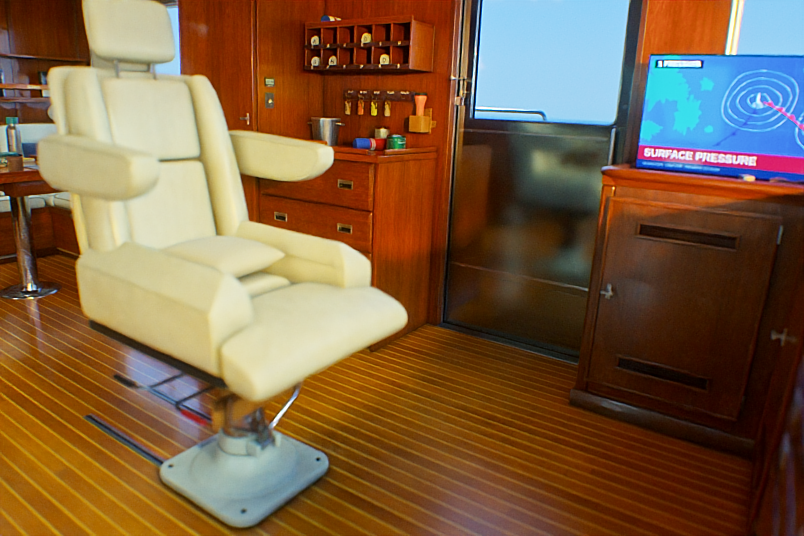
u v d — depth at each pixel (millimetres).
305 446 1790
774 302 1734
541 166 2546
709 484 1717
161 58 1640
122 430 1886
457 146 2763
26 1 4005
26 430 1849
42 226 3855
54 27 4205
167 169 1626
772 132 1802
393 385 2296
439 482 1697
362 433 1943
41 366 2308
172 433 1886
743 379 1803
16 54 3873
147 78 1663
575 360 2589
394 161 2454
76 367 2317
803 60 1715
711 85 1876
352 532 1476
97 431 1871
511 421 2056
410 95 2754
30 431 1845
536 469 1776
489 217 2742
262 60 2677
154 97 1600
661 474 1764
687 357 1895
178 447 1810
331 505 1576
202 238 1606
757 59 1785
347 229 2538
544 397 2242
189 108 1703
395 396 2207
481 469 1767
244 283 1480
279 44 2746
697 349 1872
